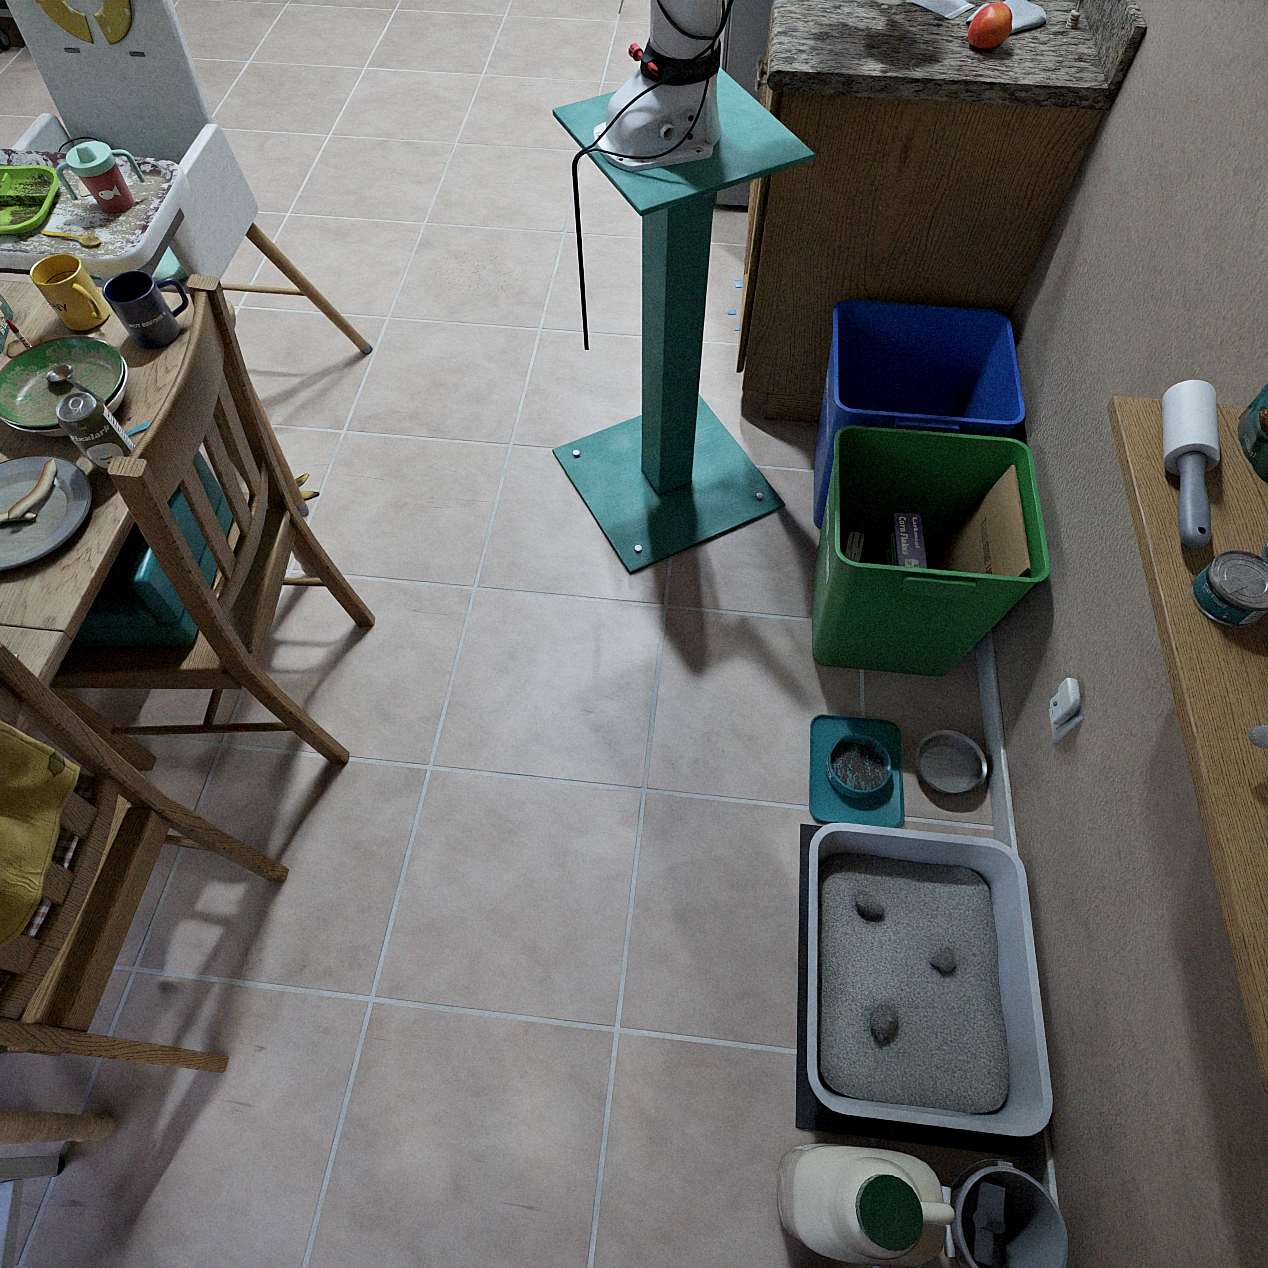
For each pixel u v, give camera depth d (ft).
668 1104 5.011
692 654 6.551
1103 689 4.584
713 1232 4.696
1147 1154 3.787
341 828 5.862
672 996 5.310
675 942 5.474
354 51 11.170
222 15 11.670
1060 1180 4.538
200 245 5.864
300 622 6.708
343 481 7.441
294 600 6.813
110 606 4.523
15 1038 3.524
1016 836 5.541
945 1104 4.854
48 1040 3.759
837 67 5.220
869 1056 4.970
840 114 5.439
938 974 5.177
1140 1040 3.925
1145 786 4.087
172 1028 5.226
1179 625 2.782
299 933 5.509
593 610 6.757
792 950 5.447
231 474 4.362
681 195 4.526
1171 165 4.402
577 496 7.348
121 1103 5.022
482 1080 5.077
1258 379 3.536
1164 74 4.566
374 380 8.073
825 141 5.595
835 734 6.198
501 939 5.487
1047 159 5.534
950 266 6.270
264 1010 5.276
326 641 6.620
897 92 5.240
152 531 3.720
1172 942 3.753
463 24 11.524
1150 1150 3.767
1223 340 3.805
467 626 6.686
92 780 4.456
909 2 5.635
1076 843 4.720
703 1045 5.170
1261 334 3.544
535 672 6.476
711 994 5.316
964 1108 4.829
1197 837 3.648
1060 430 5.465
